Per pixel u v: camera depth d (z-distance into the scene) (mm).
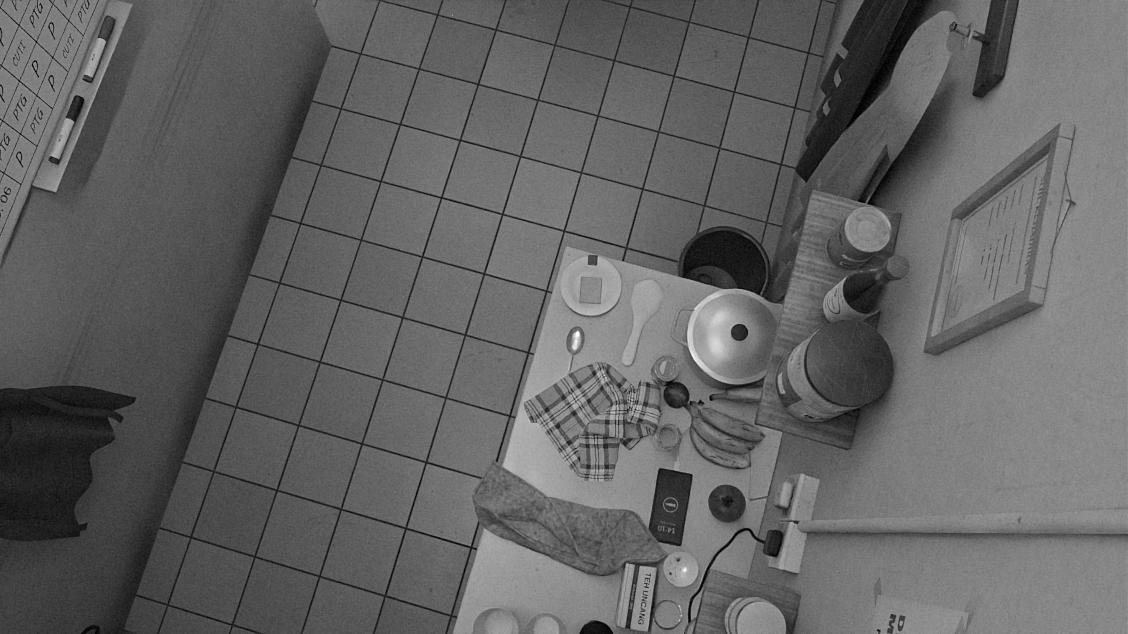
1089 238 942
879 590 1257
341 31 3138
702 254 2853
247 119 2652
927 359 1321
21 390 1825
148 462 2625
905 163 1724
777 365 1593
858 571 1363
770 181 3030
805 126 3067
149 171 2209
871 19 2051
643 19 3144
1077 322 920
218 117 2476
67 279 1999
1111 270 882
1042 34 1219
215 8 2301
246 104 2619
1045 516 836
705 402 2144
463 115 3077
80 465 2164
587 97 3088
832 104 2267
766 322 2044
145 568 2790
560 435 2126
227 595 2777
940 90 1625
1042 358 974
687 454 2121
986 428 1063
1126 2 1000
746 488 2106
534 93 3092
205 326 2755
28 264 1853
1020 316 1055
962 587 1011
